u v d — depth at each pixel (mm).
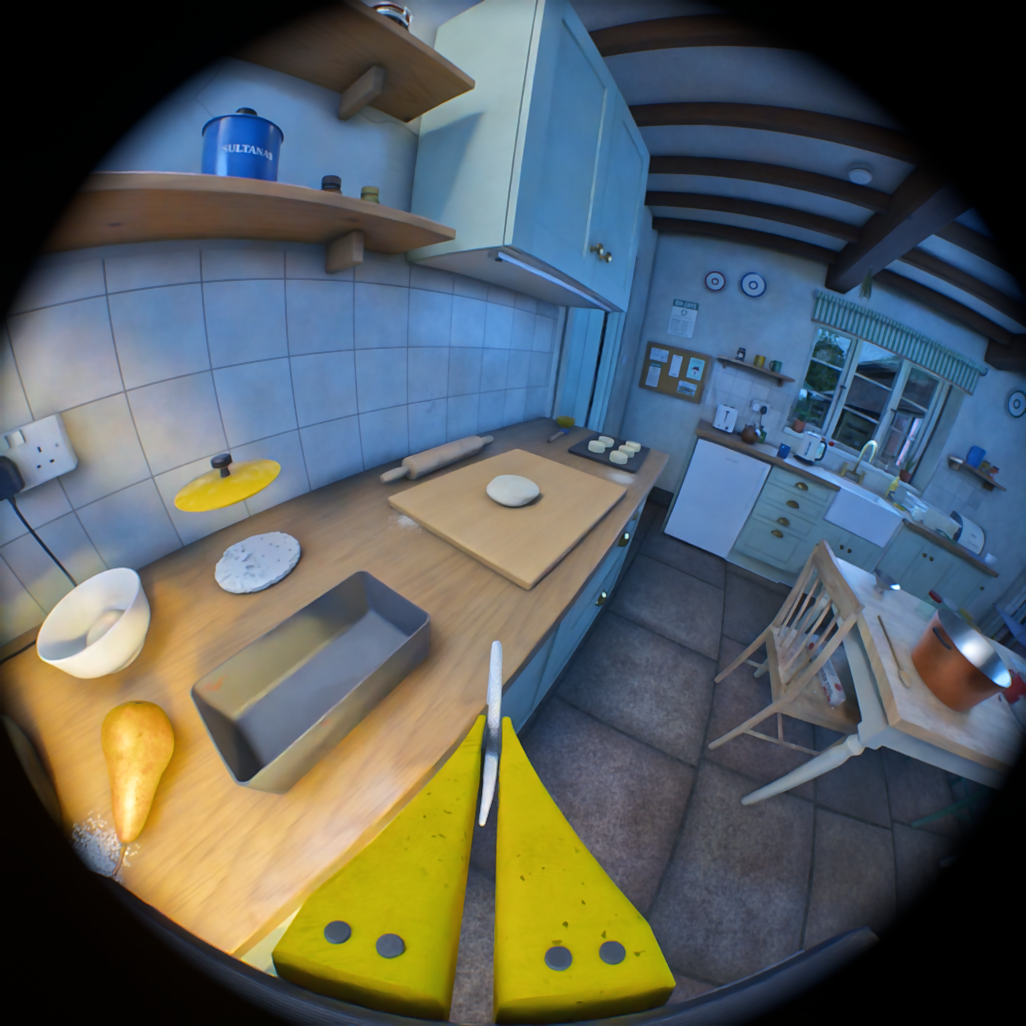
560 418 1323
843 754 476
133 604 212
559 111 335
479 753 98
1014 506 766
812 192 650
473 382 950
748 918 404
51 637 134
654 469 995
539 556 499
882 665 477
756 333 1783
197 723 198
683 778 881
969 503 1064
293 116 213
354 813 184
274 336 426
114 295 174
